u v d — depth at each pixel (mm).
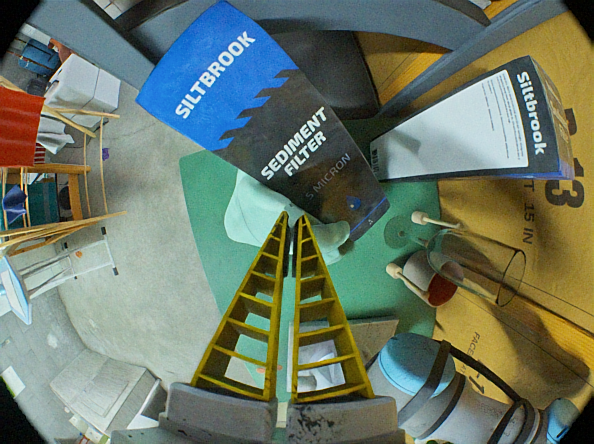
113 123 869
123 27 53
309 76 399
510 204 160
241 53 69
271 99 93
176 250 1027
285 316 313
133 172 941
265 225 127
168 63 56
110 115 780
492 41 79
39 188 367
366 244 305
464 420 68
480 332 214
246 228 171
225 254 293
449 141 117
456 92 95
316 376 265
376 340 311
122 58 71
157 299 1061
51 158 794
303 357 305
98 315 1050
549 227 98
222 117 88
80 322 1047
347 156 145
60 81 279
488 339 191
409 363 130
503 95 57
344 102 413
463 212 261
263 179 126
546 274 100
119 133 888
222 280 298
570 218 66
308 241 81
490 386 147
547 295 93
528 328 114
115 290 1031
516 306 143
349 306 319
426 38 121
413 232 308
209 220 284
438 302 254
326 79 402
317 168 140
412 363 130
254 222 144
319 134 122
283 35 375
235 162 109
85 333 1068
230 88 79
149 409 841
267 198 114
